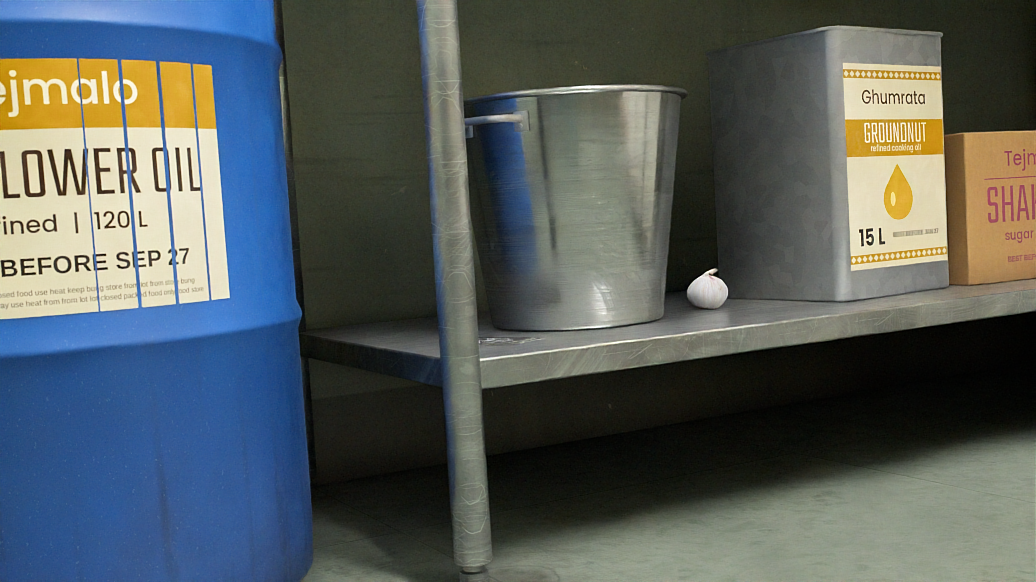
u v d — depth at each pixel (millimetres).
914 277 1562
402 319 1684
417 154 1687
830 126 1476
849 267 1487
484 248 1381
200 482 1048
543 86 1786
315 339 1464
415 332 1435
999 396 1995
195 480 1044
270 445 1124
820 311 1386
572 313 1329
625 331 1294
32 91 961
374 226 1658
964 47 2237
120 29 989
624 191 1314
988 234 1630
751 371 2005
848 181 1480
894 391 2111
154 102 1013
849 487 1433
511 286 1353
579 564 1187
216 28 1060
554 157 1294
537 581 1140
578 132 1287
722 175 1634
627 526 1318
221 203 1067
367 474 1665
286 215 1198
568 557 1213
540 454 1746
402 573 1193
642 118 1311
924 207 1570
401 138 1674
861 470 1519
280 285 1160
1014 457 1539
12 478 973
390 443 1681
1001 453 1567
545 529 1327
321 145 1616
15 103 957
